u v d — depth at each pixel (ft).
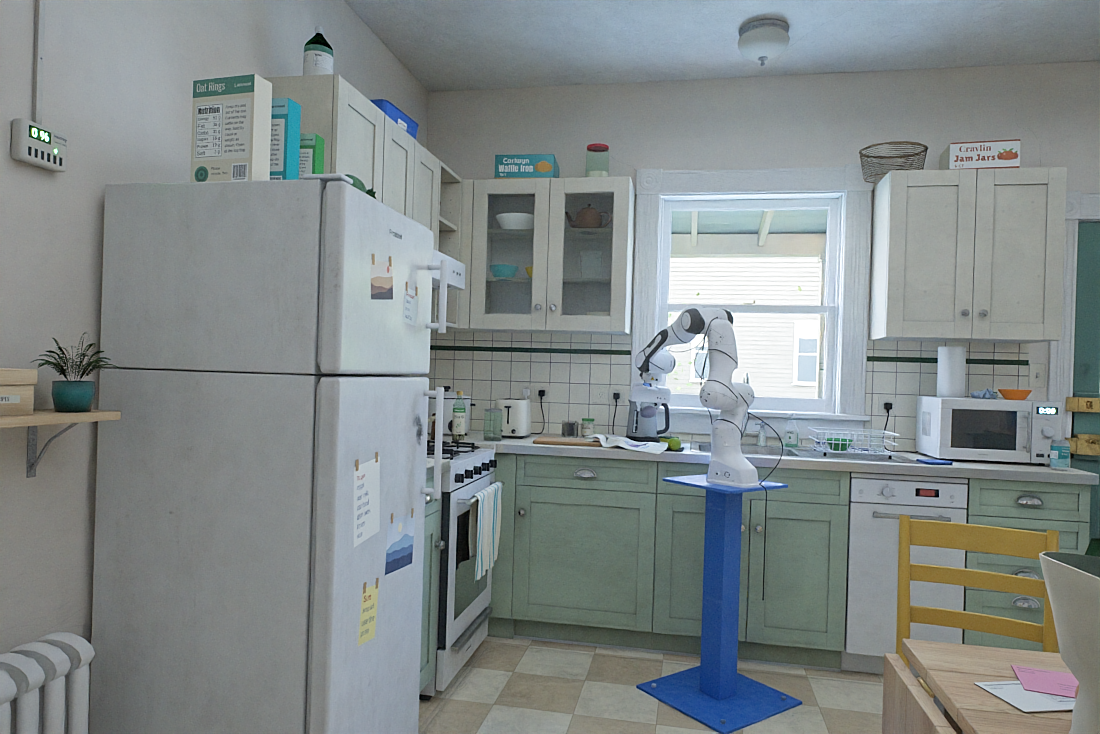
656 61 11.623
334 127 7.784
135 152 6.376
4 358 5.222
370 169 8.649
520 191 11.761
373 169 8.701
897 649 6.347
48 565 5.636
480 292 11.883
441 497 8.825
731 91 12.149
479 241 11.890
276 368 5.620
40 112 5.398
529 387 12.752
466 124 13.042
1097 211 11.037
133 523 5.859
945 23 10.110
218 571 5.709
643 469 10.506
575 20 10.355
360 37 10.502
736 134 12.130
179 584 5.775
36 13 5.368
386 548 6.488
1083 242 11.136
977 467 9.645
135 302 5.865
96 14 5.921
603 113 12.564
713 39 10.805
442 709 8.656
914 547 9.769
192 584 5.753
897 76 11.649
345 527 5.705
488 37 10.969
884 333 10.746
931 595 9.725
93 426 6.020
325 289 5.544
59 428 5.696
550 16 10.262
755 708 8.844
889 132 11.668
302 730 5.571
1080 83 11.142
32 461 5.452
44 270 5.521
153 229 5.836
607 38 10.880
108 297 5.914
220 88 5.976
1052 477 9.365
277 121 6.220
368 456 6.074
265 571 5.630
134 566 5.856
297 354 5.586
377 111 8.727
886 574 9.835
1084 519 9.383
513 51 11.422
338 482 5.568
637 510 10.520
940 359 10.827
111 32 6.077
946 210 10.554
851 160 11.778
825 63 11.503
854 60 11.363
